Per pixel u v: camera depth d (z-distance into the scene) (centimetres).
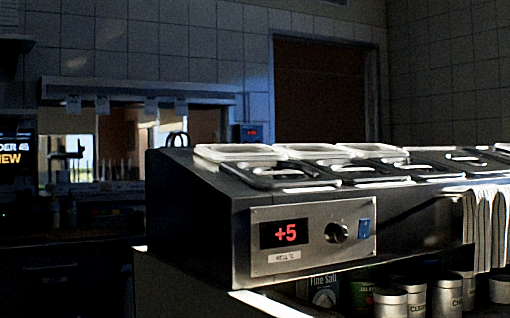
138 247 109.5
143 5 301.9
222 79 330.6
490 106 331.2
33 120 268.6
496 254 100.7
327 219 82.4
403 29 396.1
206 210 80.4
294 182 82.2
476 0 336.3
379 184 90.5
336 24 381.8
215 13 327.7
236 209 73.9
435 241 97.3
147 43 303.5
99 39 287.9
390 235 90.5
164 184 95.7
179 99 299.8
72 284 213.8
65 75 277.9
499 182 109.2
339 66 464.6
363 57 437.2
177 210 90.5
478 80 338.6
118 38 294.0
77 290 214.9
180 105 300.0
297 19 362.5
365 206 86.8
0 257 197.2
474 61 340.8
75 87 266.1
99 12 287.7
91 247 217.6
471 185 103.5
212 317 76.6
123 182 300.9
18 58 246.7
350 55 451.3
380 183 91.3
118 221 274.8
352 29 390.4
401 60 399.3
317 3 372.8
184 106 301.4
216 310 75.4
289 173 89.8
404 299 100.1
